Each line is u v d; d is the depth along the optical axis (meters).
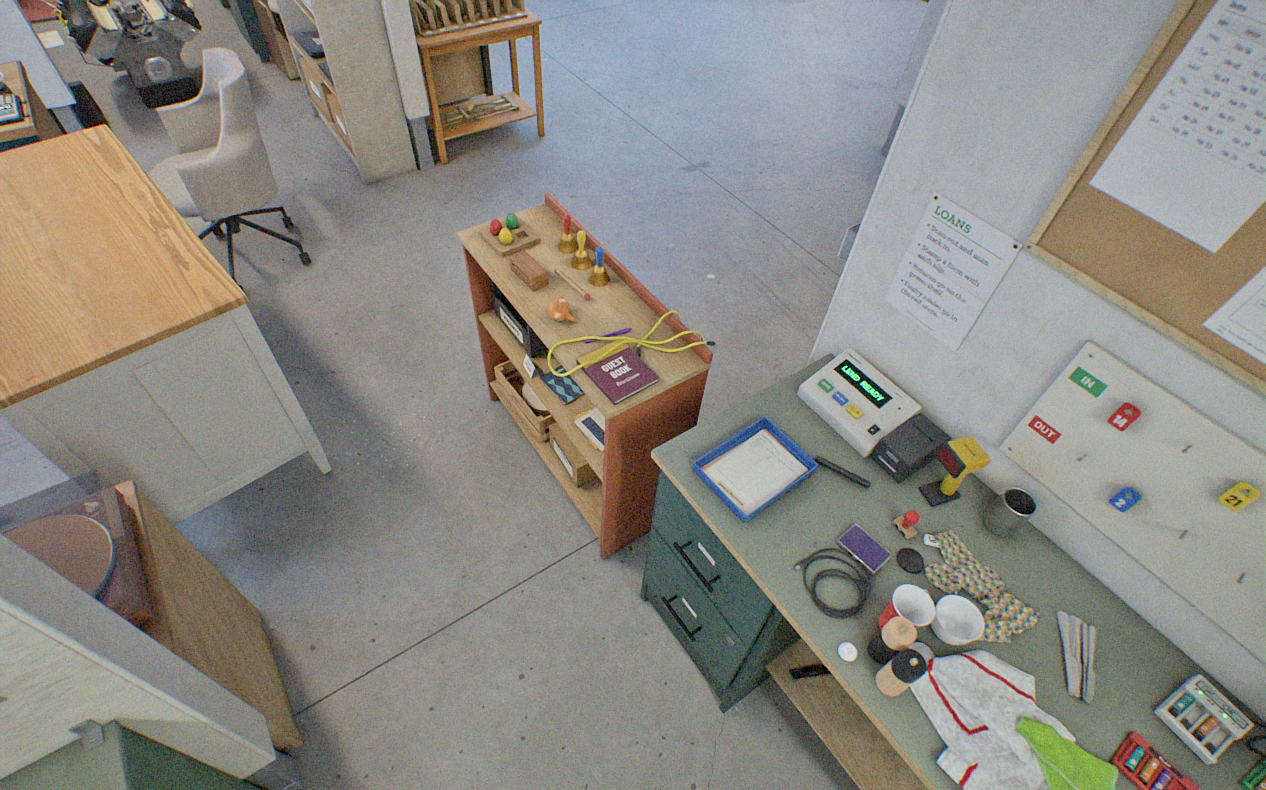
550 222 2.193
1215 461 1.101
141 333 1.723
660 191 3.880
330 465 2.540
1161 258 1.047
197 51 4.789
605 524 2.135
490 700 2.017
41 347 1.675
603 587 2.270
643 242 3.552
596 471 1.988
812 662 1.824
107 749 1.104
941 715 1.195
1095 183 1.082
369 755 1.905
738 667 1.727
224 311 1.820
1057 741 1.146
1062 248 1.168
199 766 1.374
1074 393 1.258
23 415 1.627
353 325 3.040
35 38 3.316
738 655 1.667
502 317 2.353
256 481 2.479
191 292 1.833
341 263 3.322
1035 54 1.088
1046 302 1.244
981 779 1.102
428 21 3.492
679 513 1.607
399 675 2.052
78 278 1.848
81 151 2.264
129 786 1.079
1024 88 1.123
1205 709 1.209
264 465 2.267
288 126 4.165
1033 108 1.124
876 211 1.484
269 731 1.748
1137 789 1.136
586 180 3.920
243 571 2.247
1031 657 1.277
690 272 3.404
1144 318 1.099
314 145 4.033
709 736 1.979
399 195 3.731
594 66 4.933
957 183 1.295
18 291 1.803
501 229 2.095
